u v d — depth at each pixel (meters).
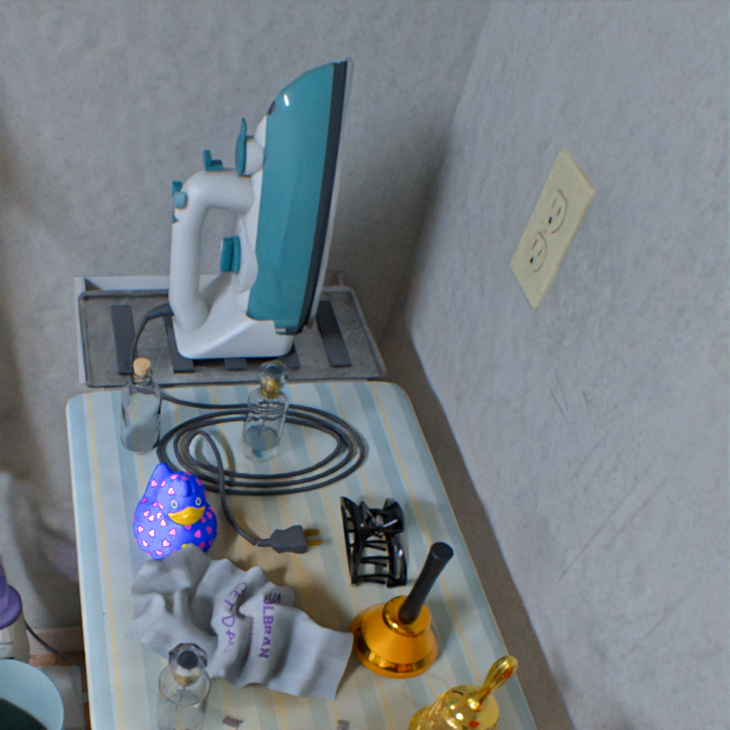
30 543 1.433
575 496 0.737
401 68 0.850
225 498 0.802
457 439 0.951
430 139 0.918
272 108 0.740
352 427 0.879
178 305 0.892
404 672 0.713
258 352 0.915
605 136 0.661
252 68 0.832
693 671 0.611
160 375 0.907
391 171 0.943
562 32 0.704
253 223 0.812
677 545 0.617
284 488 0.825
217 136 0.884
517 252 0.790
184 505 0.704
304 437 0.865
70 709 1.653
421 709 0.701
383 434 0.877
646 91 0.612
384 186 0.958
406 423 0.892
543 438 0.780
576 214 0.697
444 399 0.976
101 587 0.750
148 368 0.758
